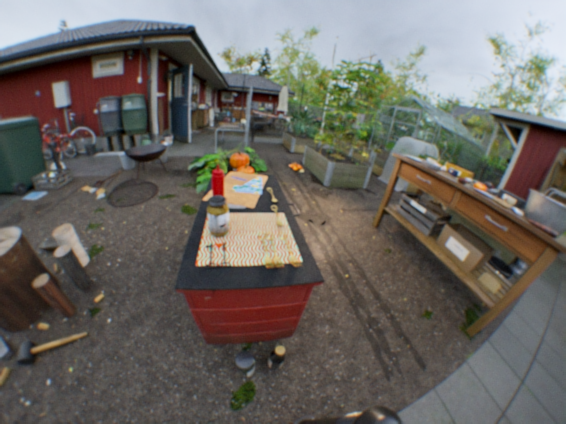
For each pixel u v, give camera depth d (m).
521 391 0.381
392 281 1.232
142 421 0.358
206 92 9.185
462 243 1.036
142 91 3.245
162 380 0.523
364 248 1.571
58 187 1.604
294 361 0.716
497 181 3.799
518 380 0.434
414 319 0.930
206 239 0.631
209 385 0.561
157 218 1.525
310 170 3.396
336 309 1.005
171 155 3.339
